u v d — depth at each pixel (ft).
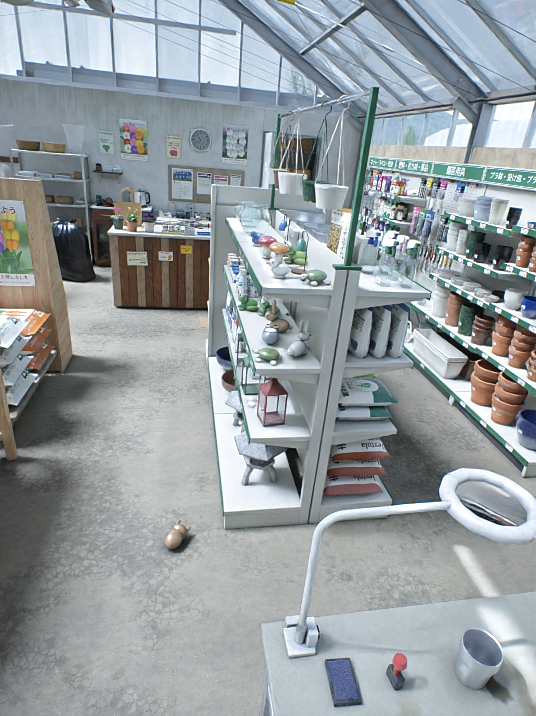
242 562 6.890
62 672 5.280
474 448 10.229
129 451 9.080
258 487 7.871
